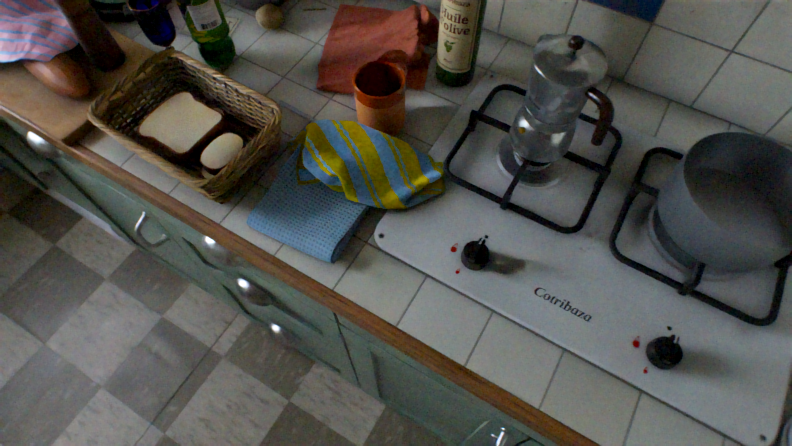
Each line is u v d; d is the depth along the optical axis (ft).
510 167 2.456
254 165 2.403
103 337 4.973
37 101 2.622
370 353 2.907
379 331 2.087
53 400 4.670
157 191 2.420
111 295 5.197
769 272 2.191
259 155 2.373
